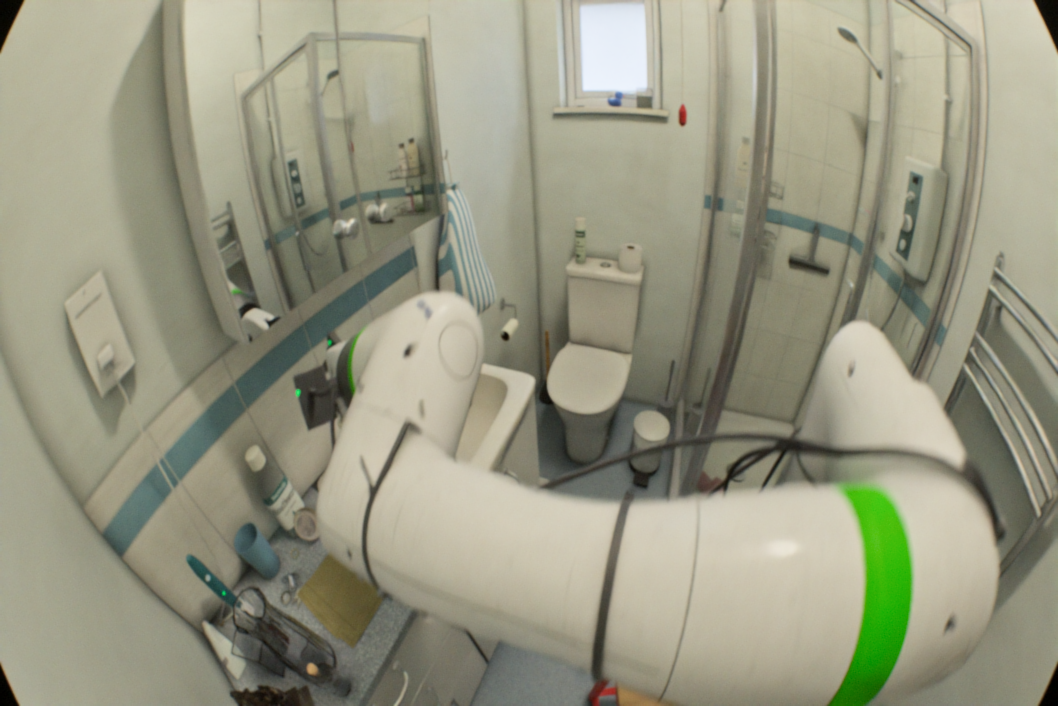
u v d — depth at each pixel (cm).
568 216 172.8
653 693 12.2
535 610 15.2
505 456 86.5
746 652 9.8
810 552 10.4
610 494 162.9
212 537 43.8
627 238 165.8
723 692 9.9
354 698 37.1
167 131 27.1
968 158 25.9
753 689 9.2
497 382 99.7
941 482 8.4
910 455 11.0
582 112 141.0
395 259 89.5
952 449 8.9
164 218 31.3
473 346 30.2
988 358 27.8
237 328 41.1
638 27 122.1
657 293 172.9
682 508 16.1
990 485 21.6
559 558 15.9
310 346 67.2
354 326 79.3
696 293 162.7
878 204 51.7
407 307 28.9
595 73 143.7
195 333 41.1
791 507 12.8
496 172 134.4
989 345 27.5
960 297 39.9
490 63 112.8
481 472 22.2
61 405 14.6
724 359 92.1
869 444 15.0
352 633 45.7
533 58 137.3
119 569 20.3
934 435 10.4
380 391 25.0
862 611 7.7
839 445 18.4
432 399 26.1
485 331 148.1
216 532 44.9
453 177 108.3
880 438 14.2
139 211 26.2
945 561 5.8
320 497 22.6
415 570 17.7
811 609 9.0
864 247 58.7
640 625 12.7
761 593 10.6
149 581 27.7
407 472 21.4
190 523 39.2
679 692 11.2
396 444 22.6
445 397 27.0
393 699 47.8
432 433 25.6
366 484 21.2
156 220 29.9
